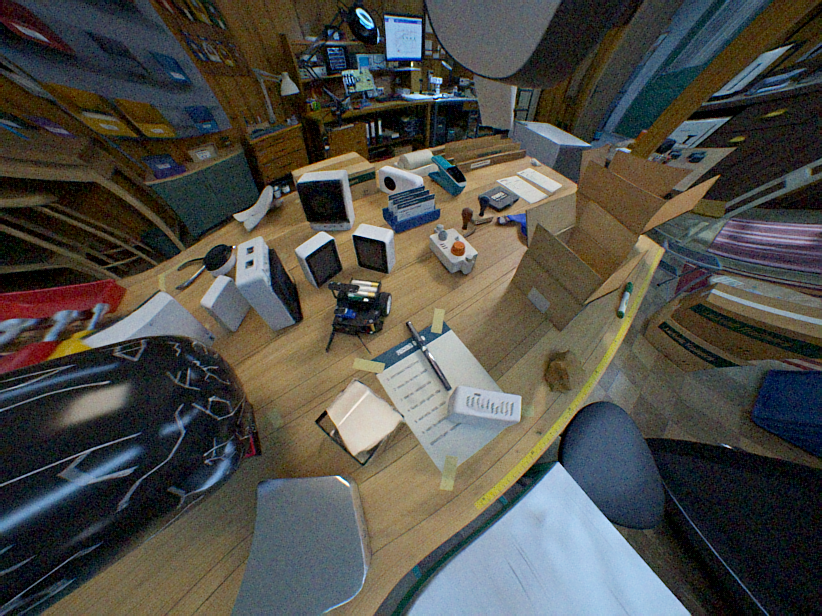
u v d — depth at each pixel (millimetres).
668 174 490
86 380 140
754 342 1010
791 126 2196
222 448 180
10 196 1232
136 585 228
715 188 2487
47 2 1238
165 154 1558
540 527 293
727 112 2452
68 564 131
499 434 335
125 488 132
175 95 1453
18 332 369
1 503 118
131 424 136
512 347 417
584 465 498
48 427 126
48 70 1301
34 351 339
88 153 1272
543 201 695
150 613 219
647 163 510
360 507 263
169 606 219
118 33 1303
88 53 1304
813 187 2479
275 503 231
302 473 294
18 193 1260
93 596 229
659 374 1256
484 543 285
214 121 1495
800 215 2475
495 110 222
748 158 2324
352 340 419
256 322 433
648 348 1372
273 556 202
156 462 139
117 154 1496
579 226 484
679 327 1183
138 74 1369
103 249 1713
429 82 2554
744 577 695
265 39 1515
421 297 473
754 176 2344
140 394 144
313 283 466
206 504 255
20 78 1285
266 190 615
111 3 1271
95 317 385
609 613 255
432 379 384
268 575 195
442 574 263
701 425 1081
